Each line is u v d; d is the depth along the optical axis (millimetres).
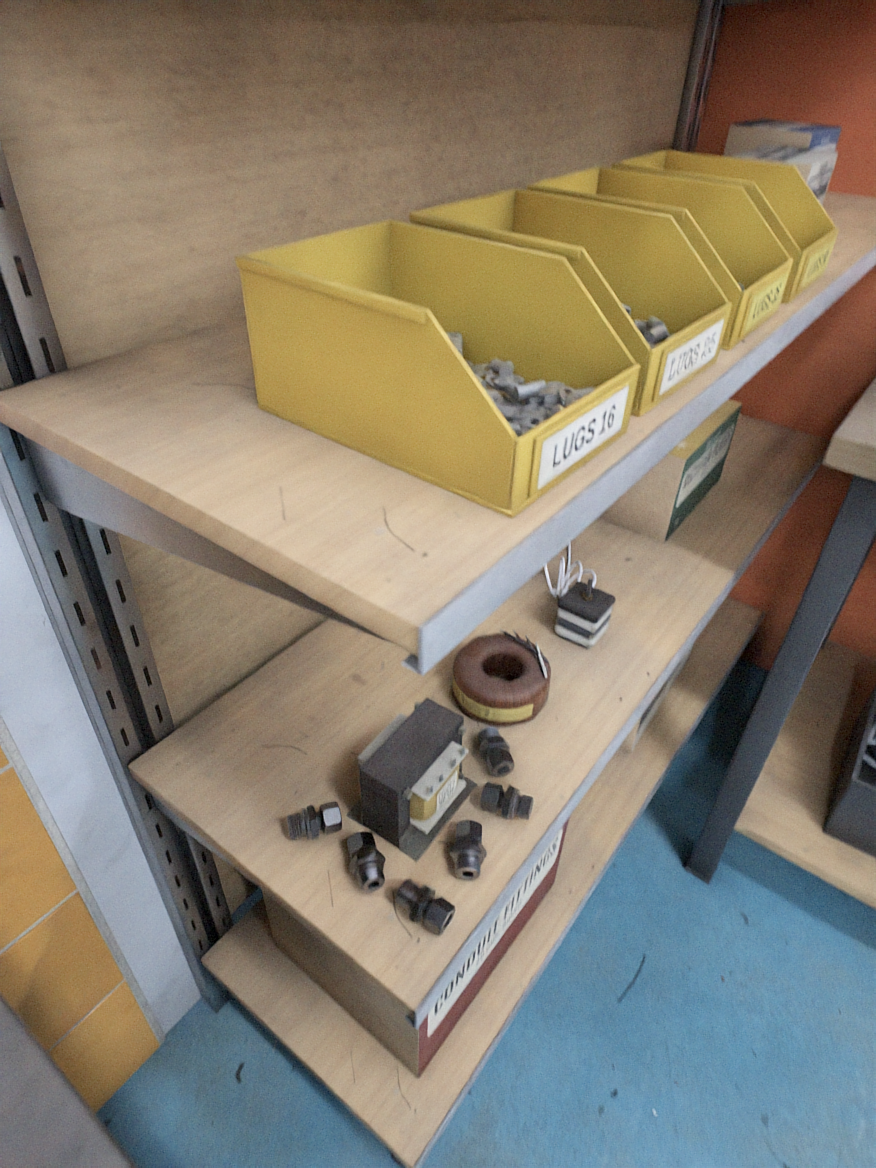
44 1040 788
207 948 932
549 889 1003
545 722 740
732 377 532
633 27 918
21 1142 208
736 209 614
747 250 624
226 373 494
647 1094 957
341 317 369
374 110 639
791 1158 908
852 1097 961
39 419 433
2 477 501
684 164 755
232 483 381
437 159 727
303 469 395
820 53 1042
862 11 994
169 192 519
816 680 1331
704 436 970
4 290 447
